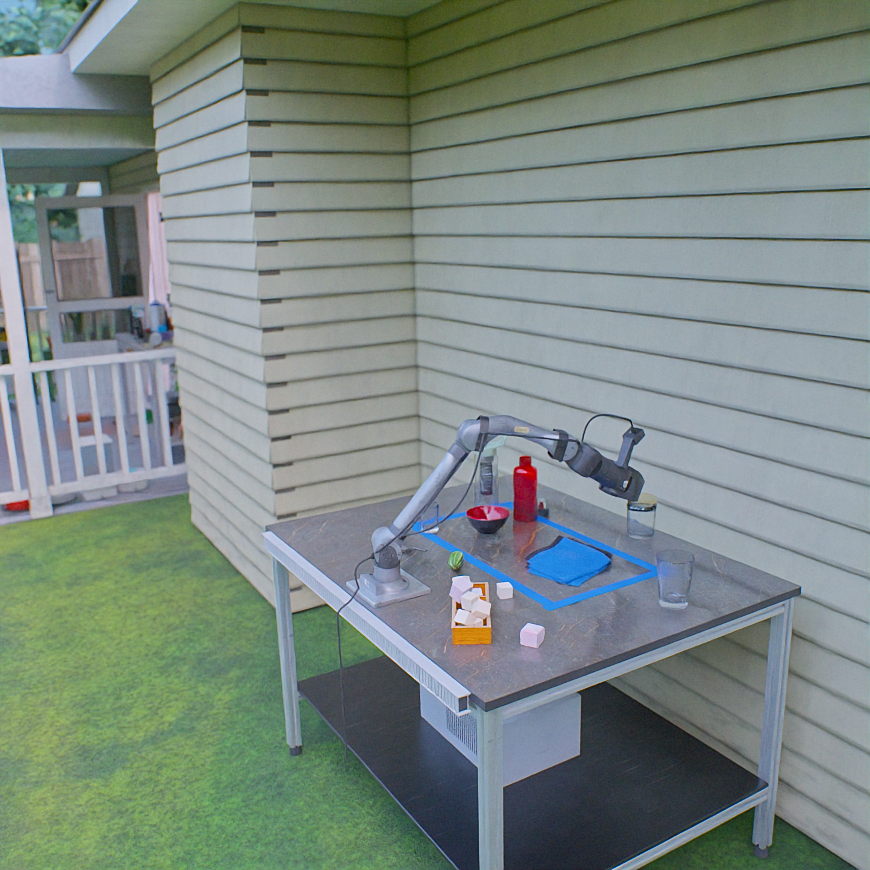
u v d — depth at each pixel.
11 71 4.417
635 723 2.526
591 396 2.909
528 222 3.065
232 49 3.348
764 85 2.144
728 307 2.352
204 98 3.732
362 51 3.510
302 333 3.623
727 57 2.234
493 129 3.161
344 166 3.569
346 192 3.598
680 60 2.361
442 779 2.299
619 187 2.644
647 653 1.884
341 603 2.134
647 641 1.871
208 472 4.591
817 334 2.134
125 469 5.444
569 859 1.993
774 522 2.325
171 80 4.155
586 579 2.196
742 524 2.417
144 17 3.417
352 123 3.557
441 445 3.834
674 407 2.589
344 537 2.541
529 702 1.735
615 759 2.361
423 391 3.902
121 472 5.761
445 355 3.705
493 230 3.252
